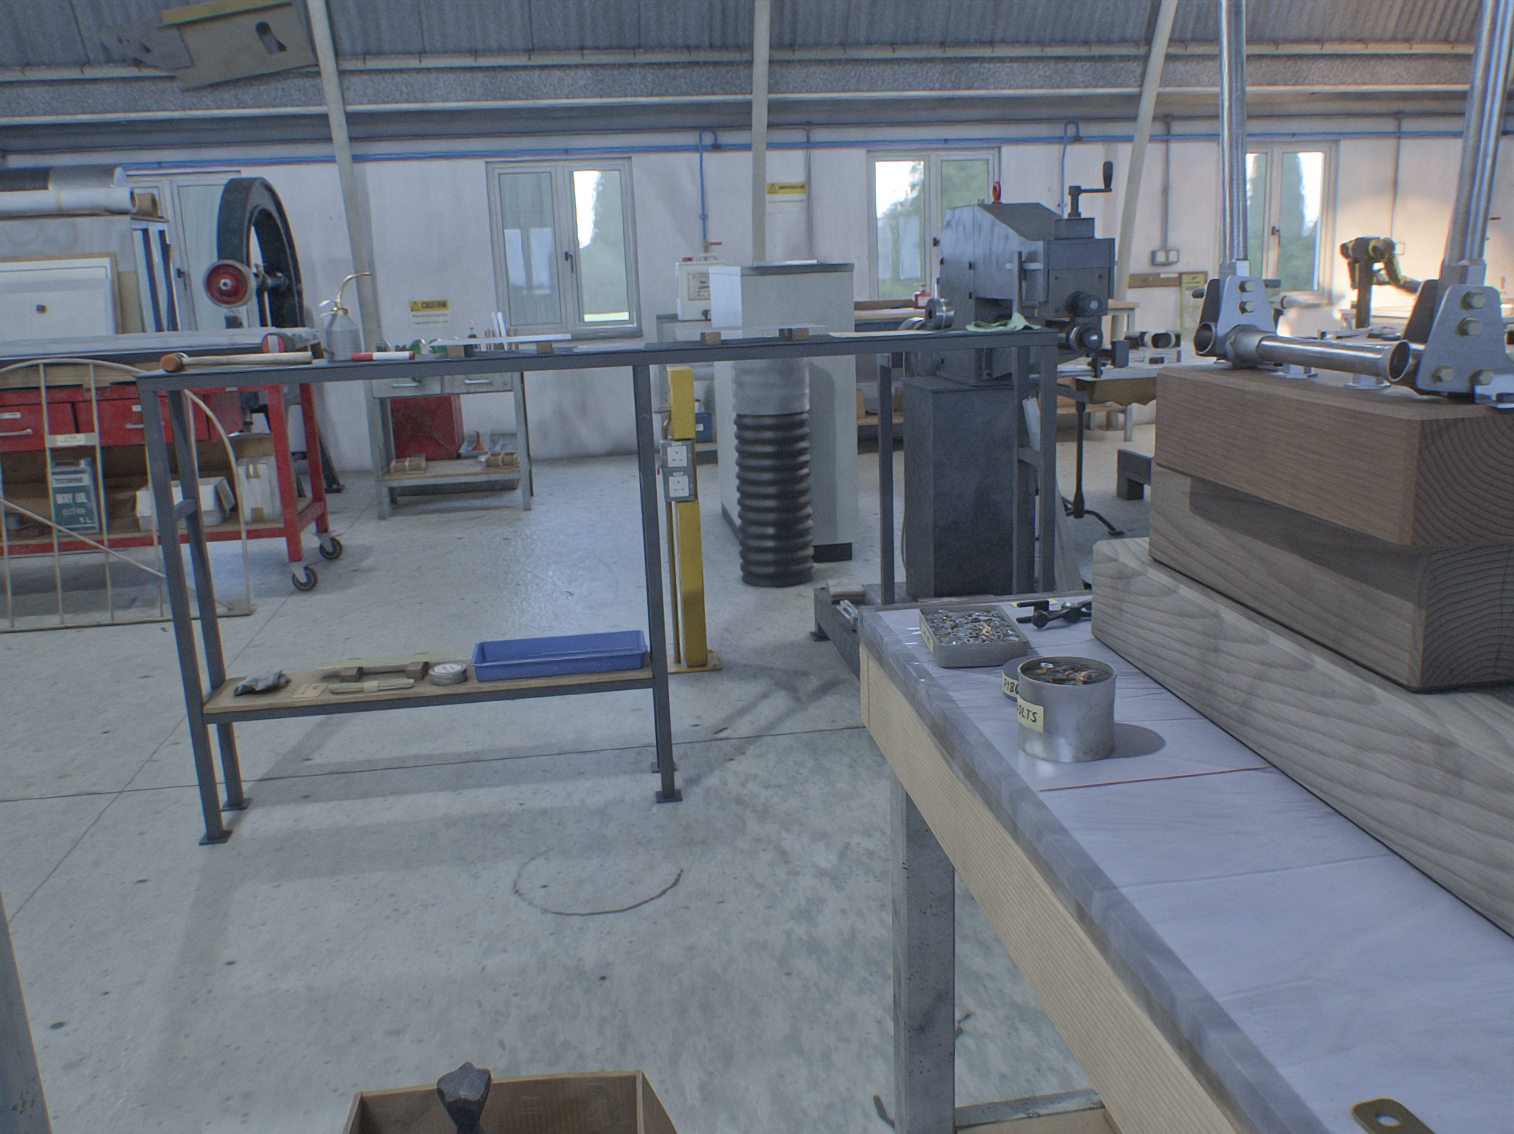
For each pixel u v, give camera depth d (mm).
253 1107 1918
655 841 2770
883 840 2732
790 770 3127
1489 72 671
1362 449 747
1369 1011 623
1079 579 3223
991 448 3681
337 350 2732
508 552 5668
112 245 6067
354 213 7472
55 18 6751
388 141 7784
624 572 5213
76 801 3095
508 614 4646
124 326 6120
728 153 8093
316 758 3322
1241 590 972
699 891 2541
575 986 2219
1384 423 724
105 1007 2198
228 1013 2170
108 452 5243
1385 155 8723
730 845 2737
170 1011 2181
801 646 4124
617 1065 1993
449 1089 1192
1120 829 832
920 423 3771
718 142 8069
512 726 3503
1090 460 7506
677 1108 1885
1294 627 900
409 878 2640
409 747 3375
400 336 8057
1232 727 970
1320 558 861
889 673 1258
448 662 3033
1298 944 686
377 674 2963
